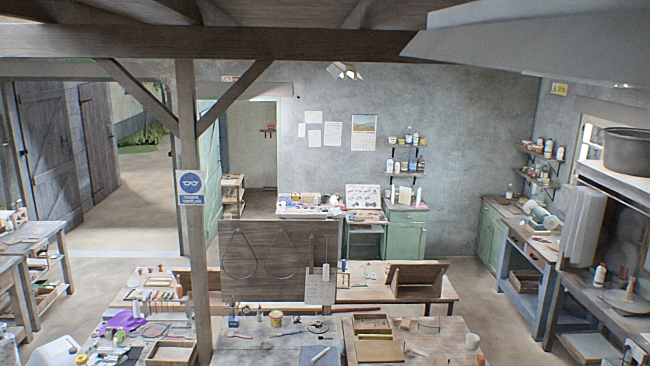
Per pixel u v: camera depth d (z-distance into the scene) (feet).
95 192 24.450
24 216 14.971
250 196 26.667
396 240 17.766
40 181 18.813
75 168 21.281
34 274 13.725
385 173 17.973
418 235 17.745
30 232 14.309
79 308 15.129
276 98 17.225
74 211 21.331
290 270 9.905
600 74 1.073
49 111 19.309
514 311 15.597
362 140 17.886
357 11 7.701
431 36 2.852
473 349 9.504
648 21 1.049
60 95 19.906
